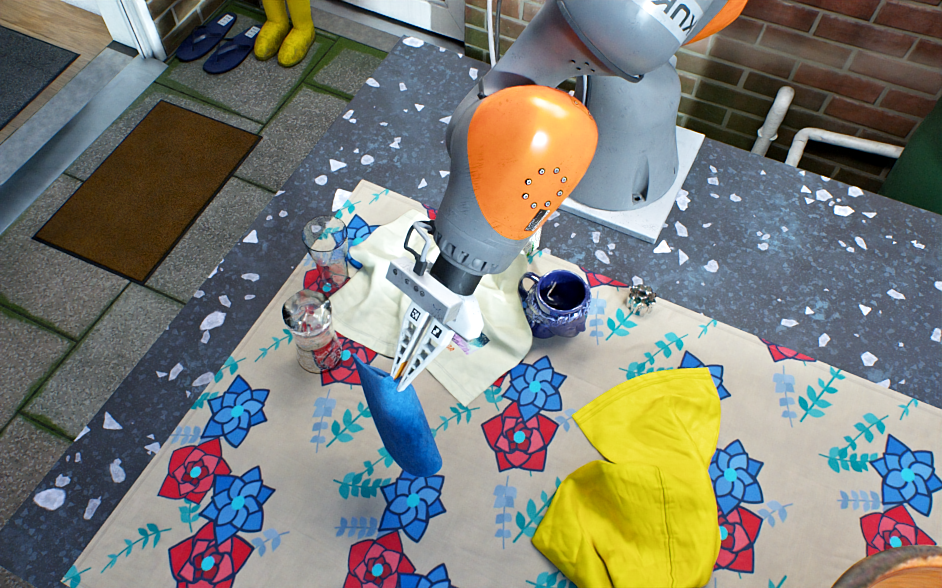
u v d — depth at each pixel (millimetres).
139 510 1125
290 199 1426
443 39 2802
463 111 851
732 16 1108
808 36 2033
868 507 1120
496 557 1085
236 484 1143
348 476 1148
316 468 1154
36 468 1981
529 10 2362
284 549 1094
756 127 2317
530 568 1077
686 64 2259
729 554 1086
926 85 1994
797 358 1245
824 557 1084
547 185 787
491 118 781
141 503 1130
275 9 2709
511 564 1080
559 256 1354
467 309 872
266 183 2469
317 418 1196
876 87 2055
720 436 1177
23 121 2615
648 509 1072
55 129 2595
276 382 1229
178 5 2716
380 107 1547
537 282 1209
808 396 1211
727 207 1407
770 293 1311
